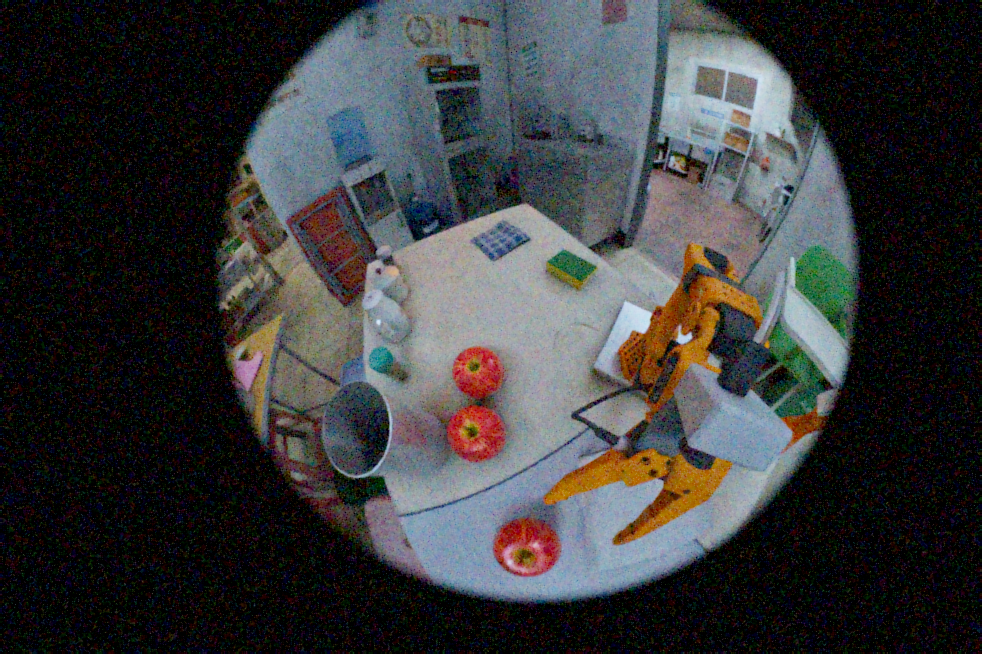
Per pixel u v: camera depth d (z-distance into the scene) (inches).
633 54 30.19
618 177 50.33
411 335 14.47
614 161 45.99
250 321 42.07
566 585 3.12
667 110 125.06
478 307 16.43
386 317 12.36
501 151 94.70
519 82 69.78
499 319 15.58
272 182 24.45
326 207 40.15
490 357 10.67
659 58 26.67
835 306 11.17
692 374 2.32
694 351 3.88
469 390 9.60
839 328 9.36
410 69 41.41
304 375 33.08
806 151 47.32
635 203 54.96
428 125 47.98
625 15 23.39
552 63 50.76
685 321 4.62
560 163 47.38
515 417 10.54
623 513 5.98
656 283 55.44
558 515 6.40
